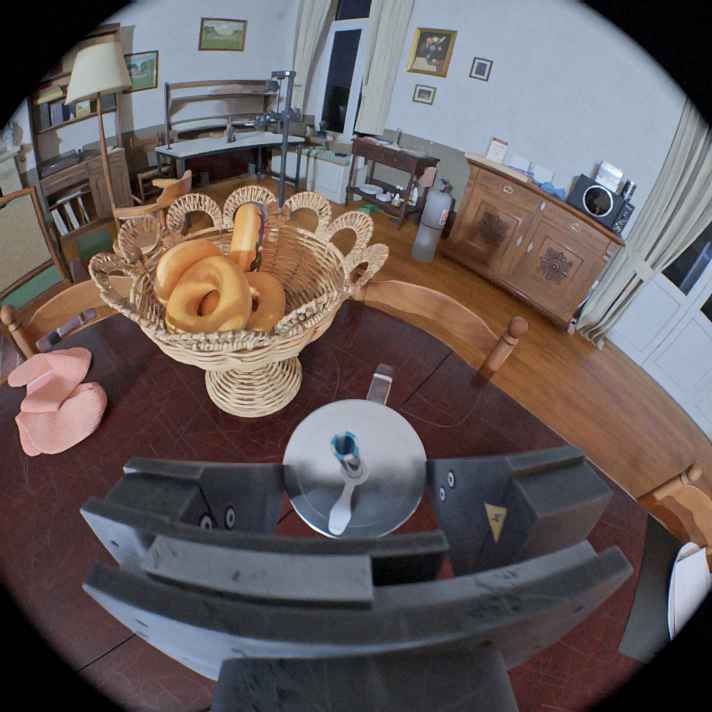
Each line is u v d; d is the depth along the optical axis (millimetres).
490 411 479
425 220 2164
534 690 166
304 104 3066
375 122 2517
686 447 1475
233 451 361
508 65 1461
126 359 419
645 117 974
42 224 843
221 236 369
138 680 127
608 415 1573
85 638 133
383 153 2394
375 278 2099
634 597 239
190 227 2296
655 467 1307
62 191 1799
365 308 609
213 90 2306
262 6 1771
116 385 382
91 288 472
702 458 1407
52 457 271
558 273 1877
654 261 1501
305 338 269
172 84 1956
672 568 257
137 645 160
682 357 1707
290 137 2513
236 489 81
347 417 147
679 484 352
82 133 1579
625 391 1792
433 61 1814
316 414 147
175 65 1805
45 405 295
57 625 123
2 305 826
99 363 399
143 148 2261
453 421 453
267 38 2236
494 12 1139
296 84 2656
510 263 2136
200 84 2201
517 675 188
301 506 132
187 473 60
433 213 2085
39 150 1269
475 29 1366
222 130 2929
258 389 400
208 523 60
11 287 830
